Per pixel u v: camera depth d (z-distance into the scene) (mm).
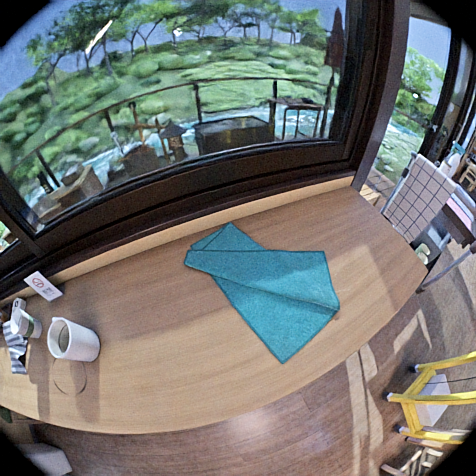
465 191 443
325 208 465
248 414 638
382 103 289
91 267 363
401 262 344
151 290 339
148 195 332
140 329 288
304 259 368
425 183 351
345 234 407
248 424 599
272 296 324
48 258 292
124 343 268
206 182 369
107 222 330
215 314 309
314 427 543
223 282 346
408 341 735
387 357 714
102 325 285
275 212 459
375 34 137
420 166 347
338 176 479
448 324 690
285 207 470
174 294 334
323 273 345
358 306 296
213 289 339
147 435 511
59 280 335
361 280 329
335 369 746
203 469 394
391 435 346
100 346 257
